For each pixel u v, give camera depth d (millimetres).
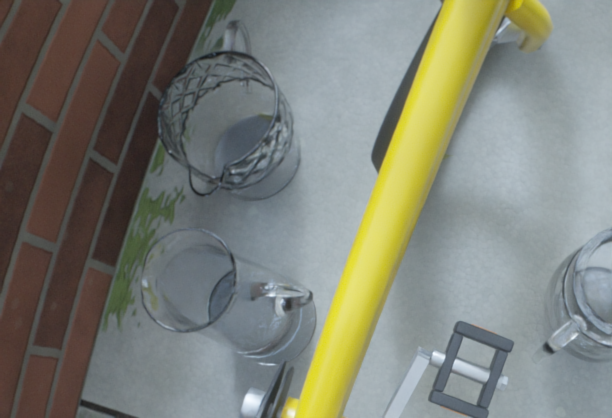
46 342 766
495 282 885
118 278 885
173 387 882
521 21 487
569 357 883
